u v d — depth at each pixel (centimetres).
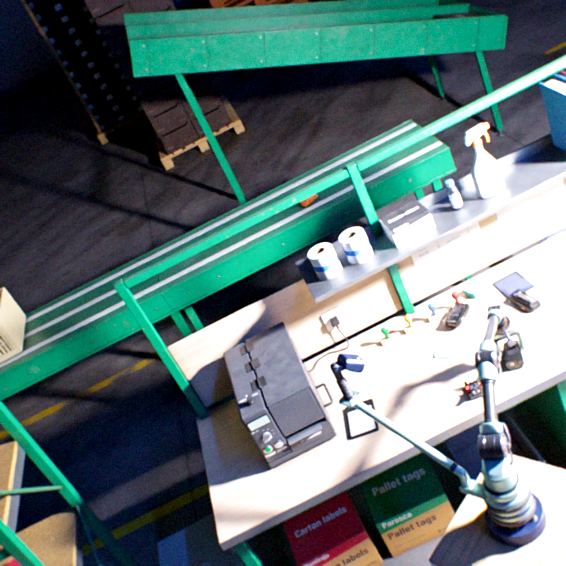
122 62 789.1
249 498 265.6
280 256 413.9
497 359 225.0
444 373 276.0
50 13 962.7
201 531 317.0
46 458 305.9
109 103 1029.8
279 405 259.3
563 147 284.0
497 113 587.8
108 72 1011.2
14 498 273.4
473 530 232.0
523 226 306.8
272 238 407.6
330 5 639.4
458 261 307.5
